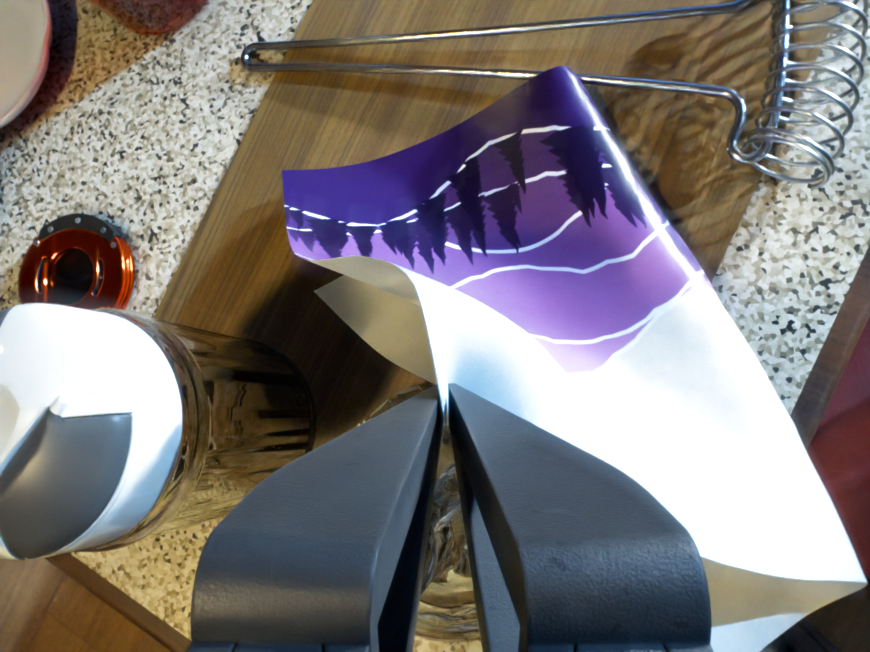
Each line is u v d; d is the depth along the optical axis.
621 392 0.227
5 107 0.349
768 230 0.258
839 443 0.487
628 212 0.246
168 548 0.299
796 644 0.704
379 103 0.304
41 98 0.353
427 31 0.303
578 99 0.262
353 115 0.306
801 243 0.254
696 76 0.272
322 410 0.289
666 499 0.174
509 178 0.271
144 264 0.323
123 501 0.171
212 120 0.325
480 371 0.154
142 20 0.344
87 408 0.163
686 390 0.224
